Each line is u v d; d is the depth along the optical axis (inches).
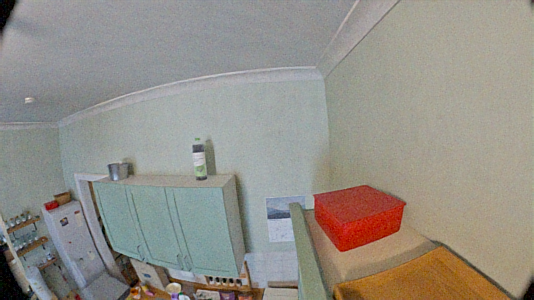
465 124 8.42
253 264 52.30
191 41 26.13
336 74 38.10
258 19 22.75
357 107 29.58
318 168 50.31
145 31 19.07
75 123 50.49
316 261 11.90
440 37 9.09
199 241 39.30
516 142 3.44
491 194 5.45
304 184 50.63
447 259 7.41
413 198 15.34
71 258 31.97
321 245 15.62
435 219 11.41
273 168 50.44
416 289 6.76
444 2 6.89
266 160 50.32
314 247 14.41
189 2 16.10
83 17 9.38
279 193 50.86
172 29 20.99
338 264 12.38
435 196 11.91
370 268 10.90
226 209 39.23
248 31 26.05
